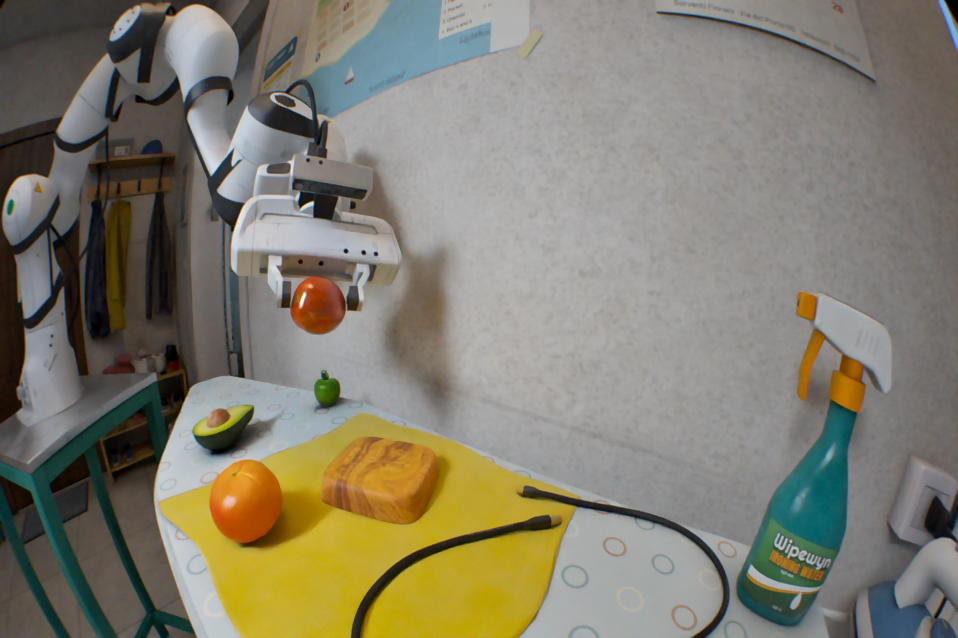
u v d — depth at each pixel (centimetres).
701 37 20.5
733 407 29.3
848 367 13.4
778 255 23.2
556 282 37.8
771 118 19.3
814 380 23.1
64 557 20.0
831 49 10.4
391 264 36.6
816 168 17.8
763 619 18.2
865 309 17.5
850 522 21.0
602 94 29.1
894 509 15.9
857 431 20.0
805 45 12.8
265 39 61.3
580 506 33.9
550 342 39.9
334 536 26.9
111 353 136.0
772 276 24.1
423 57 39.2
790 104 17.3
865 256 16.3
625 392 36.0
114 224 114.5
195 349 145.8
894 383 15.9
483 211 40.7
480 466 39.8
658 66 24.7
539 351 40.9
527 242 38.6
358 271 34.2
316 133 33.2
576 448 40.8
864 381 18.8
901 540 15.1
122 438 150.4
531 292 39.8
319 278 30.2
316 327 30.4
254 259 28.1
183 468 30.8
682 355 31.6
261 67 64.2
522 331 41.6
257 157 31.4
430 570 25.1
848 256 17.8
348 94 48.8
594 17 26.2
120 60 16.5
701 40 20.7
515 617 21.6
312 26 50.7
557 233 36.4
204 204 129.9
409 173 45.5
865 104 10.2
